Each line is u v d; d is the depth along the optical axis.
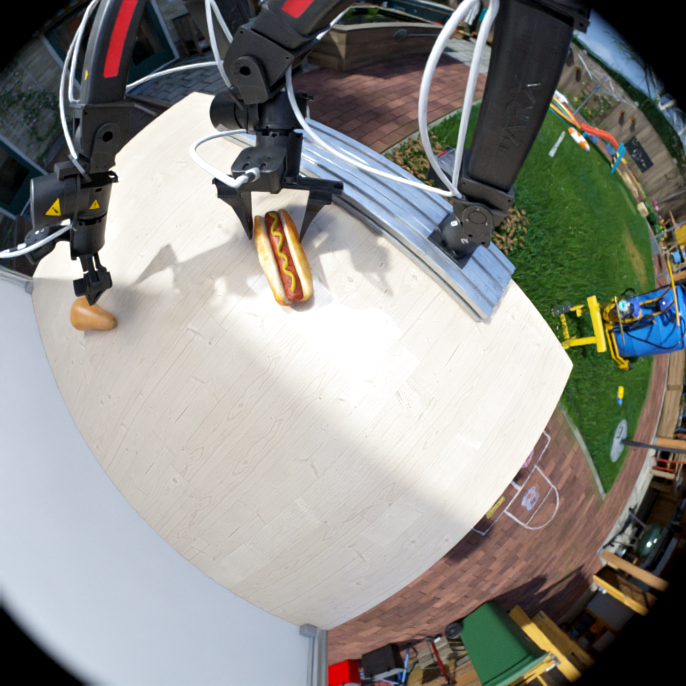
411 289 0.355
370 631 0.946
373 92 1.461
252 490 0.320
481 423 0.332
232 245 0.363
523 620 0.636
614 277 1.218
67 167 0.106
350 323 0.349
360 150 0.346
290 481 0.323
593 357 1.163
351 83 1.479
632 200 1.511
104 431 0.325
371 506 0.318
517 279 1.214
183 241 0.365
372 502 0.319
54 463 0.209
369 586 0.295
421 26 1.074
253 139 0.347
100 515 0.226
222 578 0.293
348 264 0.359
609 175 1.498
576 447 1.116
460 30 1.838
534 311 0.353
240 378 0.340
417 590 1.012
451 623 0.914
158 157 0.394
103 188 0.165
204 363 0.342
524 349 0.345
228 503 0.316
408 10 1.675
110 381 0.336
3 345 0.199
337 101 1.429
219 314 0.350
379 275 0.357
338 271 0.358
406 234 0.323
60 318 0.350
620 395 1.104
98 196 0.166
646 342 0.656
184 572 0.263
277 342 0.346
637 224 1.405
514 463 0.322
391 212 0.330
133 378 0.338
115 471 0.316
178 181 0.382
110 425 0.327
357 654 0.883
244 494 0.319
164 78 1.633
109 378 0.337
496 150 0.134
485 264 0.319
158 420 0.330
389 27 1.028
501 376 0.340
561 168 1.431
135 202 0.379
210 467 0.323
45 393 0.282
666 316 0.476
